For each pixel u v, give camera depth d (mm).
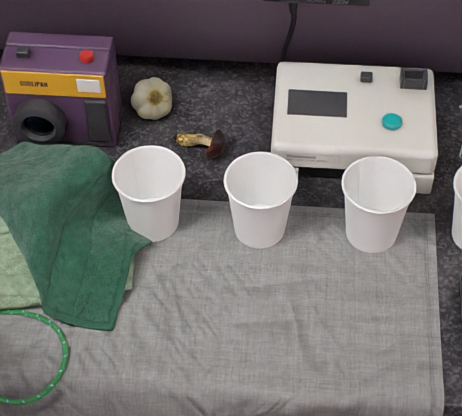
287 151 1148
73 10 1278
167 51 1318
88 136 1219
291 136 1152
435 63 1299
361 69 1215
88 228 1104
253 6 1252
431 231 1152
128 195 1149
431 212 1170
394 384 1032
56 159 1131
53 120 1175
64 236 1081
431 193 1187
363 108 1177
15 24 1303
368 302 1095
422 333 1072
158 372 1042
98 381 1040
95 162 1099
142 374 1041
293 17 1194
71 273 1076
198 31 1289
